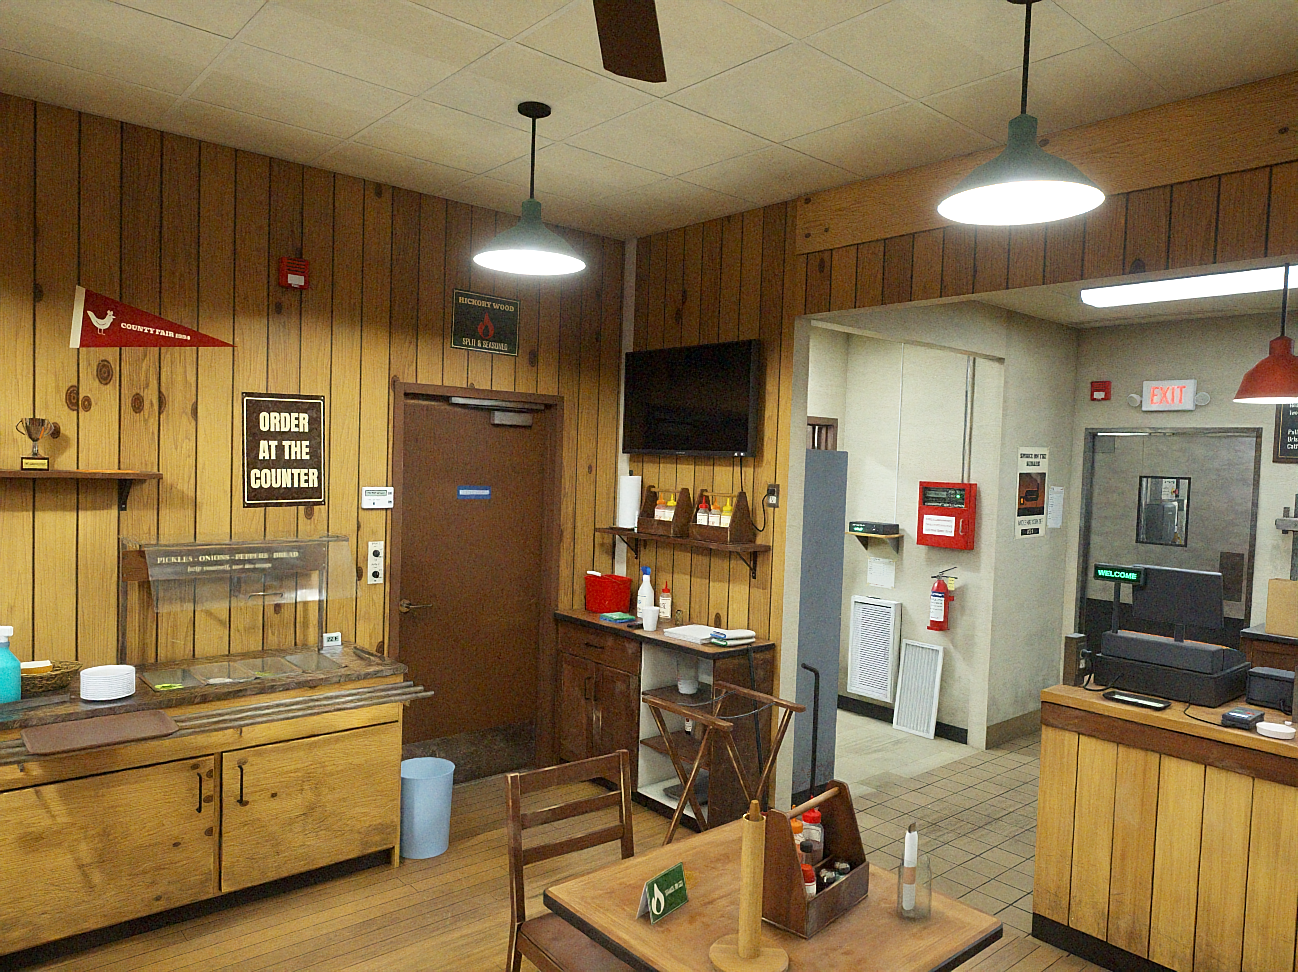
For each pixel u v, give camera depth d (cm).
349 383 412.7
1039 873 335.3
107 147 345.1
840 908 200.0
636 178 398.0
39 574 338.4
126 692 311.9
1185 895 298.0
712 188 409.1
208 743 325.5
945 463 581.8
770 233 431.3
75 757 298.4
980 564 563.6
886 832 430.2
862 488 630.6
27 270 330.7
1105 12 240.7
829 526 450.9
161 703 312.7
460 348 448.7
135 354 355.2
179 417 366.8
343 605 416.7
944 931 195.6
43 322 334.8
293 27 265.3
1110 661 338.8
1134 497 593.1
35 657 339.0
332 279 404.9
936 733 586.3
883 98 302.3
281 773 341.4
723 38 263.2
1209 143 288.2
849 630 639.3
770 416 431.7
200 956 307.0
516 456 483.1
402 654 445.9
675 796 429.4
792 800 445.2
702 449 451.9
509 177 402.9
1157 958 304.6
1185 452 570.0
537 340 478.7
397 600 432.9
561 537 496.2
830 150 354.5
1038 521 591.6
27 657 337.3
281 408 393.2
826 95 301.4
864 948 187.6
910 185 371.1
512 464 481.7
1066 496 617.3
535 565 495.1
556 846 263.4
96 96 324.0
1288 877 276.2
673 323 483.6
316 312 401.0
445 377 444.4
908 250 374.0
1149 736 304.8
